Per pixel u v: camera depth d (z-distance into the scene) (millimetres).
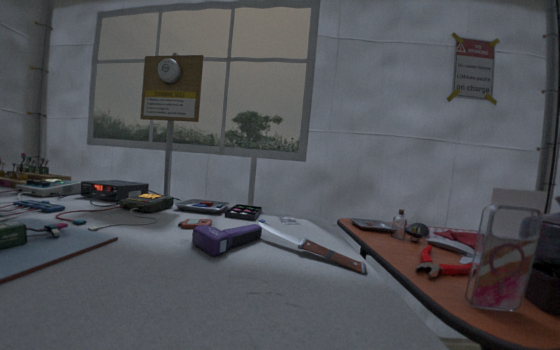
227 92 786
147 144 843
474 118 672
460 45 653
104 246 298
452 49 669
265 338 160
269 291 229
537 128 642
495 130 664
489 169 676
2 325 130
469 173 687
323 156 757
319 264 313
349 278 274
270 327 173
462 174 691
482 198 686
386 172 728
